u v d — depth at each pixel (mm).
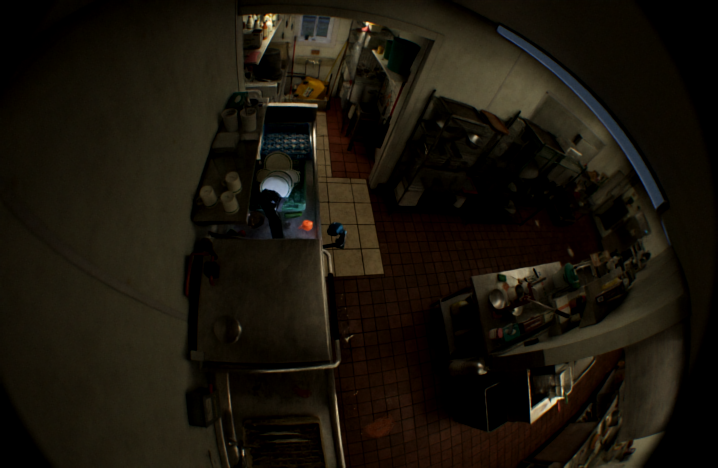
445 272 2951
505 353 1499
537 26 210
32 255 150
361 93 3240
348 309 2505
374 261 2837
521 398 1507
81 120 257
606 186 3865
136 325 522
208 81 1032
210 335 899
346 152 3648
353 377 2159
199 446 662
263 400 1230
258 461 978
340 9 1249
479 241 3324
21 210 116
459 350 2065
